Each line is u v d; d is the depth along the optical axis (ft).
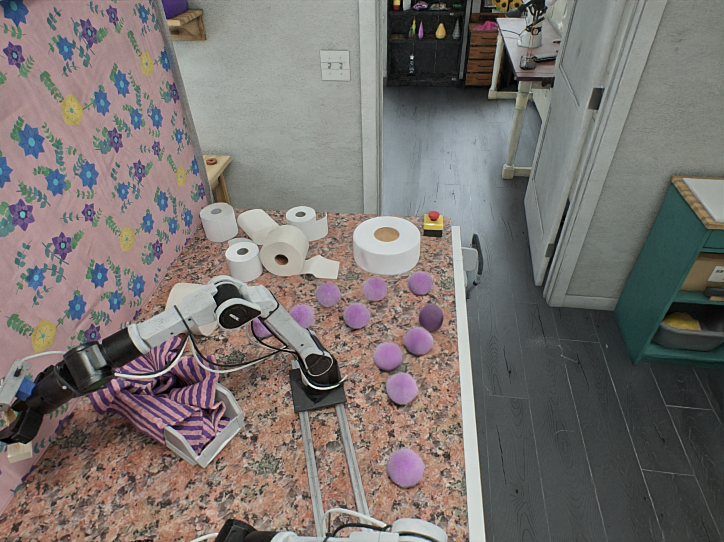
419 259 5.199
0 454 3.118
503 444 6.101
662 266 6.383
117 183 4.187
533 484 5.686
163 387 3.614
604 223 6.942
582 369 7.009
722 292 6.016
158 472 3.354
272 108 6.546
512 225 10.008
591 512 5.418
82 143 3.723
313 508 3.068
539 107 14.410
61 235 3.553
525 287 8.462
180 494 3.227
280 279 4.988
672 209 6.233
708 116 5.789
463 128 14.065
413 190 11.262
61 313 3.597
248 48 6.070
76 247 3.719
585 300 7.894
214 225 5.387
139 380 3.794
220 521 3.082
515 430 6.253
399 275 4.993
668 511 5.406
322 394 3.721
